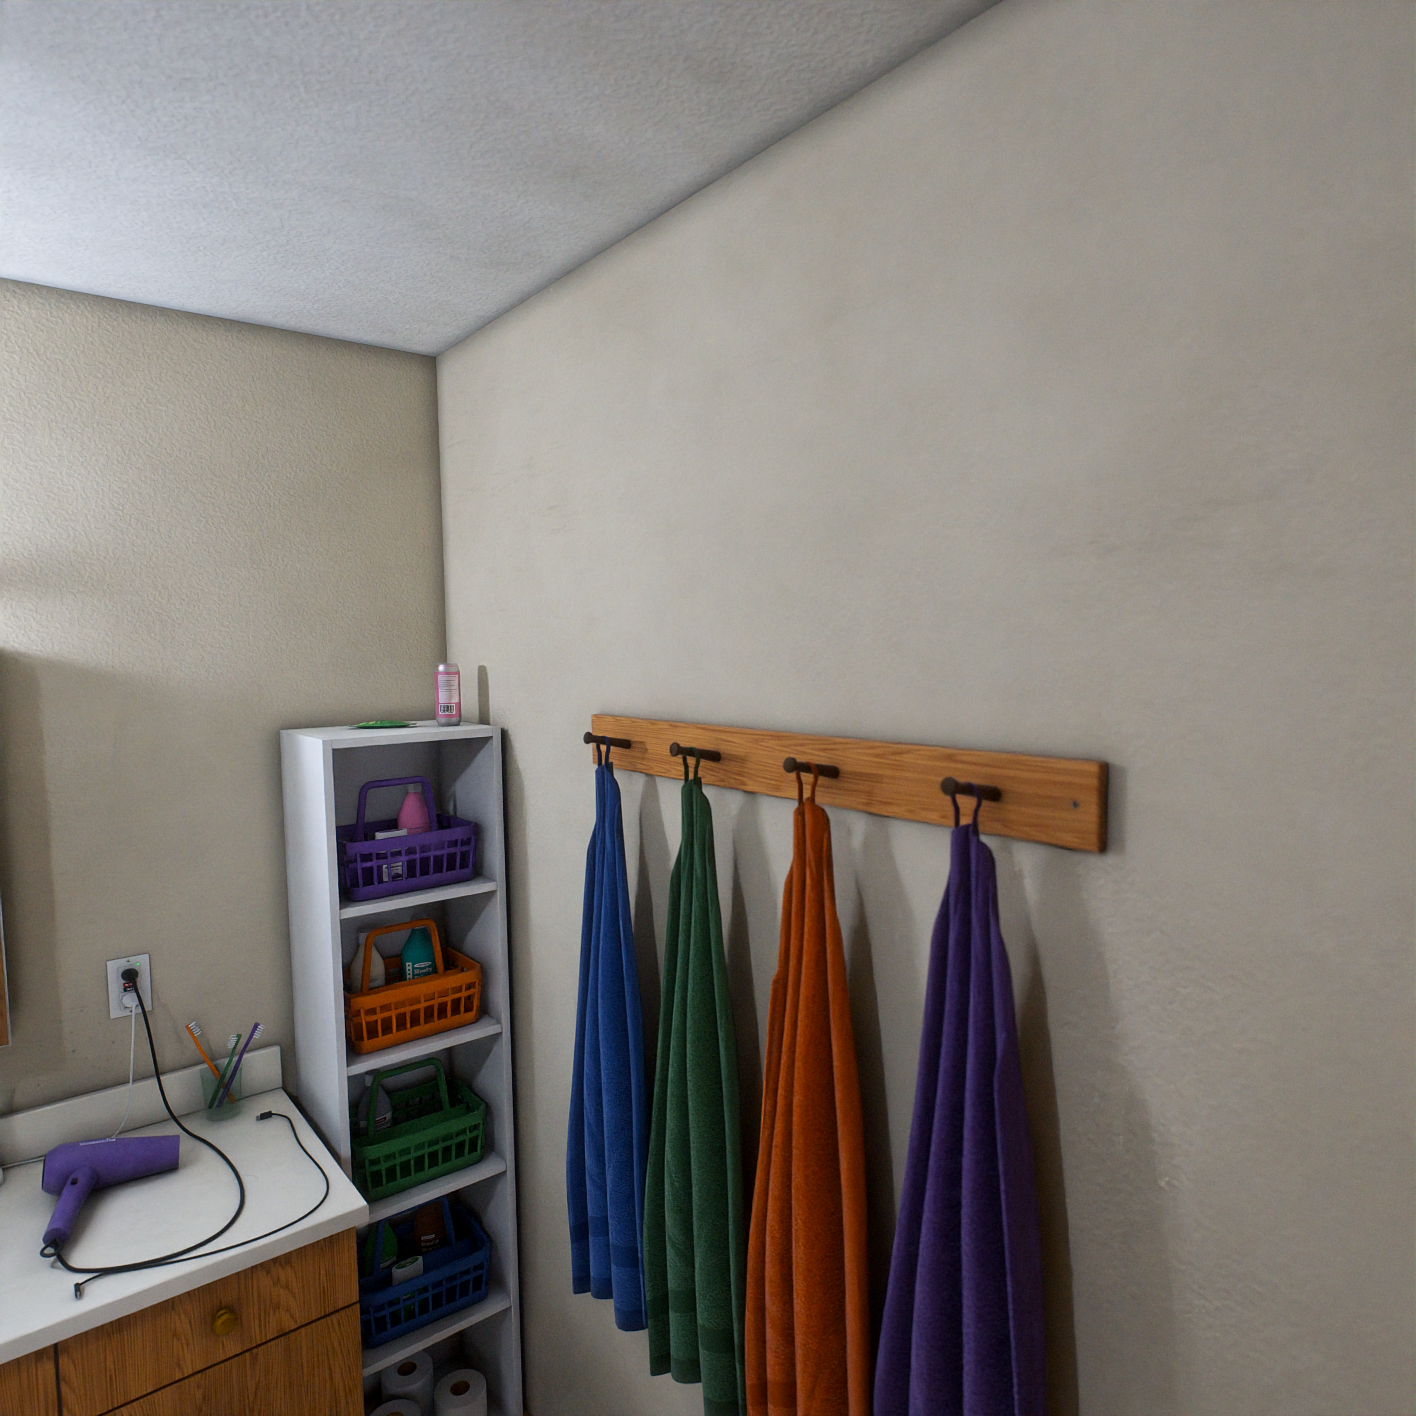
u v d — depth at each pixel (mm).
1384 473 741
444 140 1229
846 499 1188
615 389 1582
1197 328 845
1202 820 867
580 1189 1683
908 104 1078
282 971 2005
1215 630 848
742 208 1308
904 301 1099
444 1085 2055
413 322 1916
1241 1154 857
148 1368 1406
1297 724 800
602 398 1615
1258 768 827
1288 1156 826
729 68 1085
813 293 1212
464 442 2056
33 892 1727
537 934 1922
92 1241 1484
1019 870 1023
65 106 1140
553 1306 1965
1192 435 854
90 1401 1361
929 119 1057
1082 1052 976
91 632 1763
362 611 2072
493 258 1606
